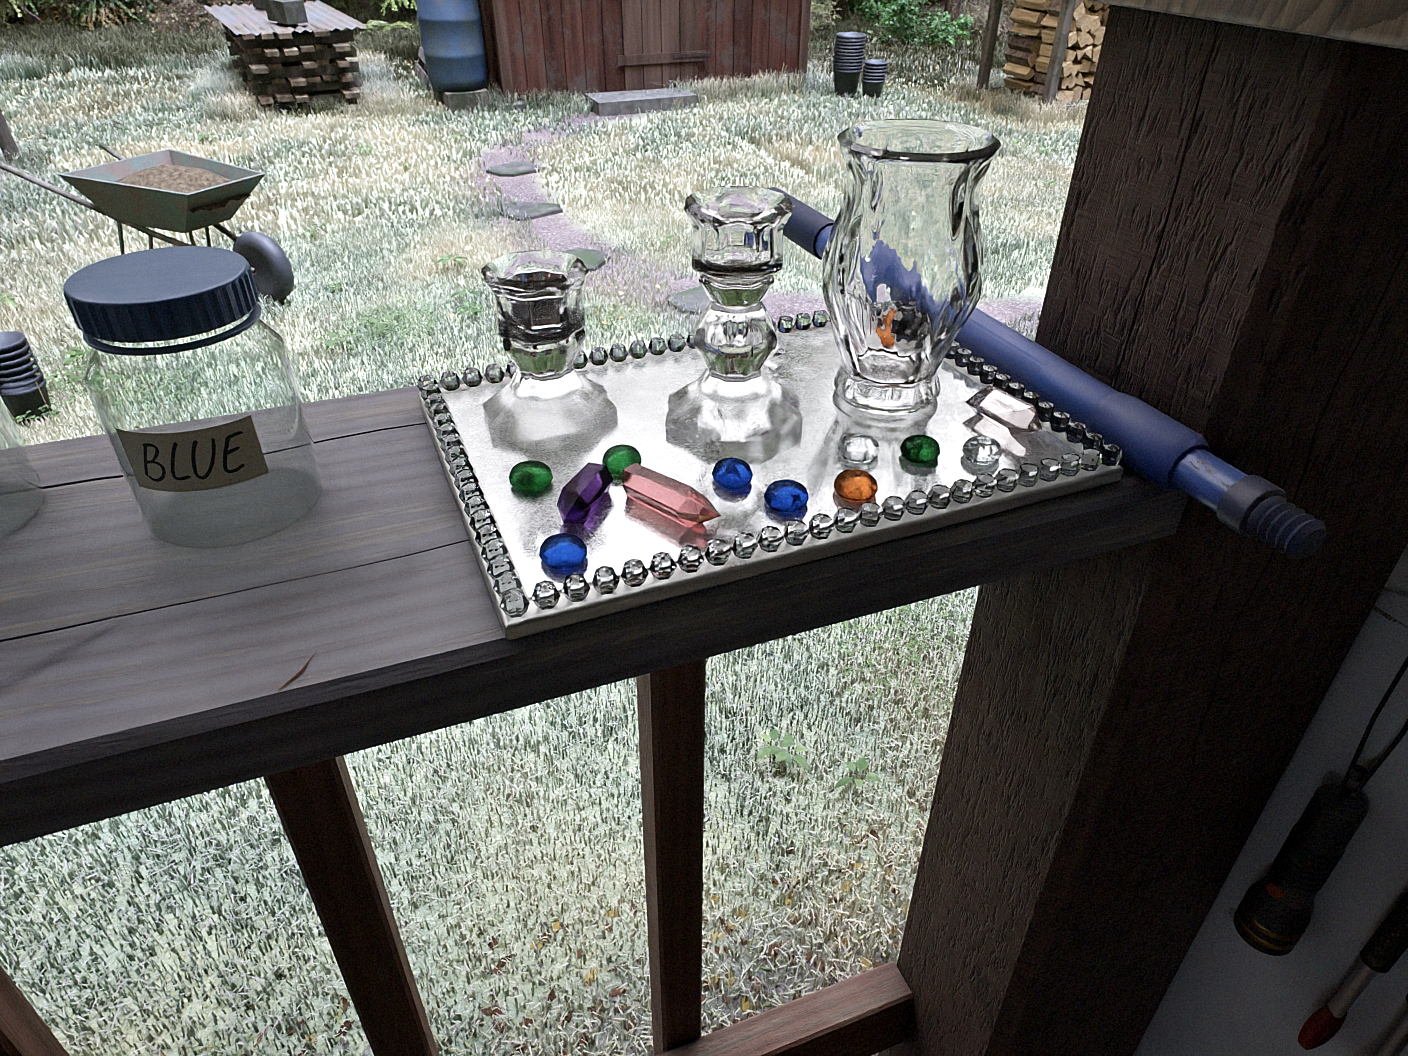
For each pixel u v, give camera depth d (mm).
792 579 383
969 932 749
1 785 299
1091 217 470
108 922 2105
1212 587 488
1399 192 378
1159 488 439
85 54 10214
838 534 389
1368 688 608
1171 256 430
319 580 376
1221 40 385
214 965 1975
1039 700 595
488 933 2079
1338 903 664
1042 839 625
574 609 350
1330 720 639
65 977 1982
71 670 333
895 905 2142
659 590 361
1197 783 611
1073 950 689
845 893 2110
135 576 377
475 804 2365
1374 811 623
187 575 378
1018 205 6644
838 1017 859
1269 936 680
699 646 381
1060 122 9201
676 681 585
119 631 350
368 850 586
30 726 312
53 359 4447
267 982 1966
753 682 2711
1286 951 686
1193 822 642
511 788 2379
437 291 5214
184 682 329
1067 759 581
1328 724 641
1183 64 404
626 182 7169
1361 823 634
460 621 355
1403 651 581
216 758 324
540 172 7466
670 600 367
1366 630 601
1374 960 614
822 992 878
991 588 619
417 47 10998
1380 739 608
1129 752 554
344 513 415
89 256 5690
